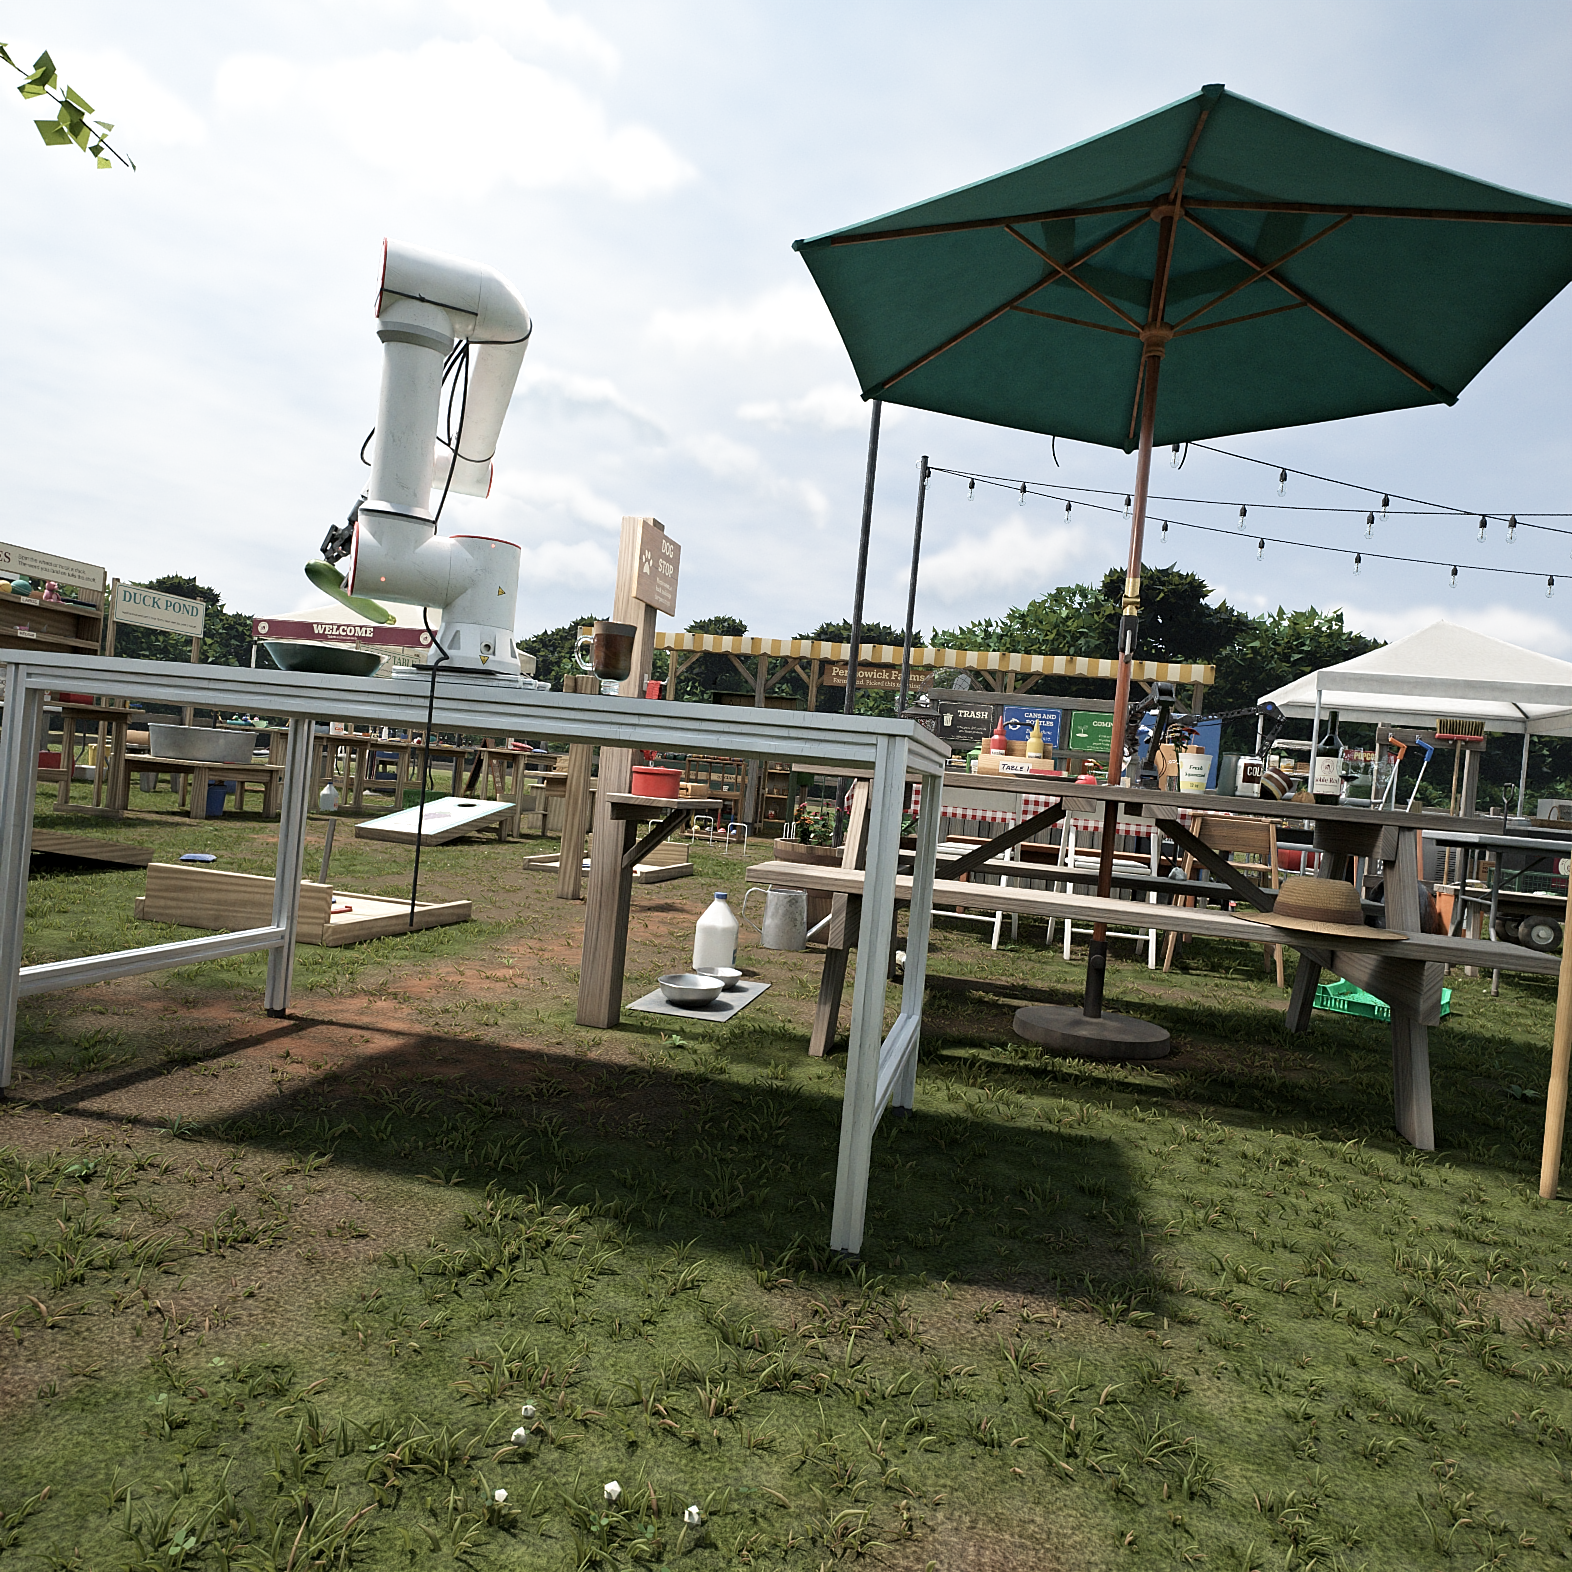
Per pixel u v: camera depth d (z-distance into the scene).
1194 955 5.357
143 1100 1.997
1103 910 2.539
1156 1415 1.215
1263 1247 1.793
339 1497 1.001
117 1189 1.611
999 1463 1.145
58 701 7.619
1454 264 2.917
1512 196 2.464
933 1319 1.444
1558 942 7.245
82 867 4.948
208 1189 1.640
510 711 1.706
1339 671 10.953
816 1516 1.036
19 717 1.909
